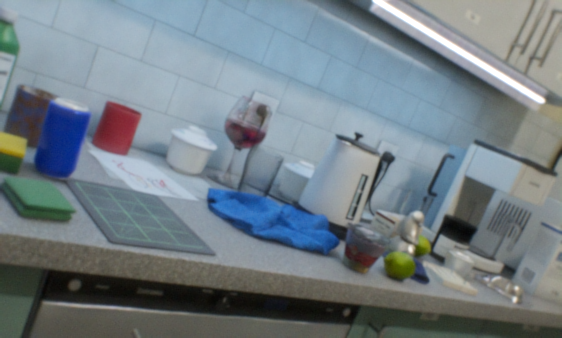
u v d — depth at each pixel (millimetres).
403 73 1709
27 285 730
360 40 1580
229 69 1401
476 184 1710
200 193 1176
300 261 1005
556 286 1585
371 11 1518
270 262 932
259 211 1140
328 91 1586
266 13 1399
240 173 1531
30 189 757
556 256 1551
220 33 1354
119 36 1235
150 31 1266
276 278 900
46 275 756
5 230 657
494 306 1289
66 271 745
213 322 911
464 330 1336
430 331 1261
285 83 1502
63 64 1196
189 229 919
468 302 1225
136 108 1313
